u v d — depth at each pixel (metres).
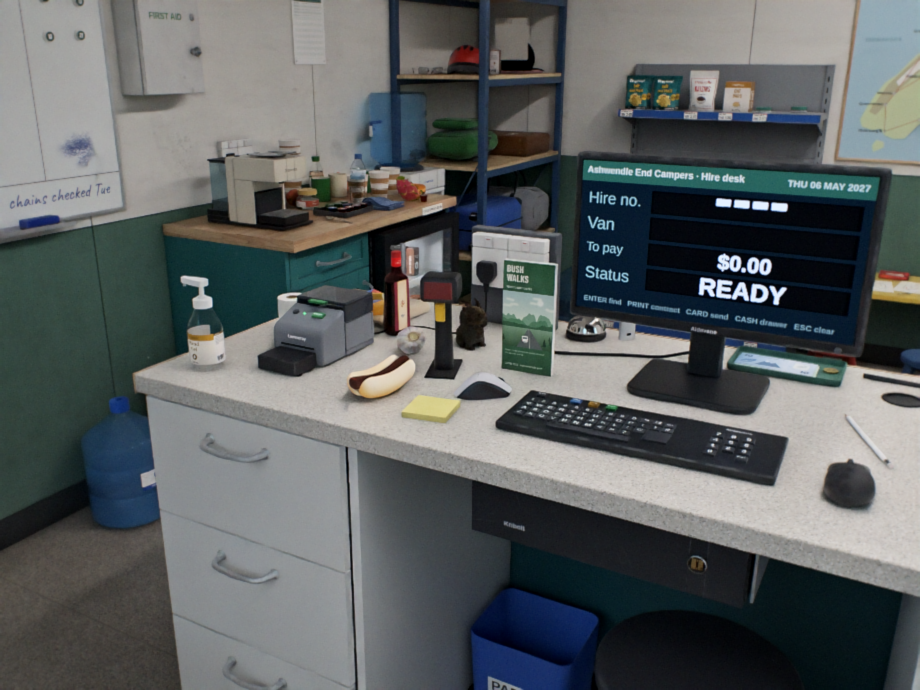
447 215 3.583
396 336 1.786
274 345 1.729
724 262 1.418
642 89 4.253
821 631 1.718
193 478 1.574
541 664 1.753
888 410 1.414
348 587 1.464
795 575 1.712
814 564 1.033
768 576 1.741
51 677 2.130
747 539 1.066
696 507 1.107
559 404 1.387
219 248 2.935
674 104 4.208
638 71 4.443
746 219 1.381
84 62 2.653
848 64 4.008
